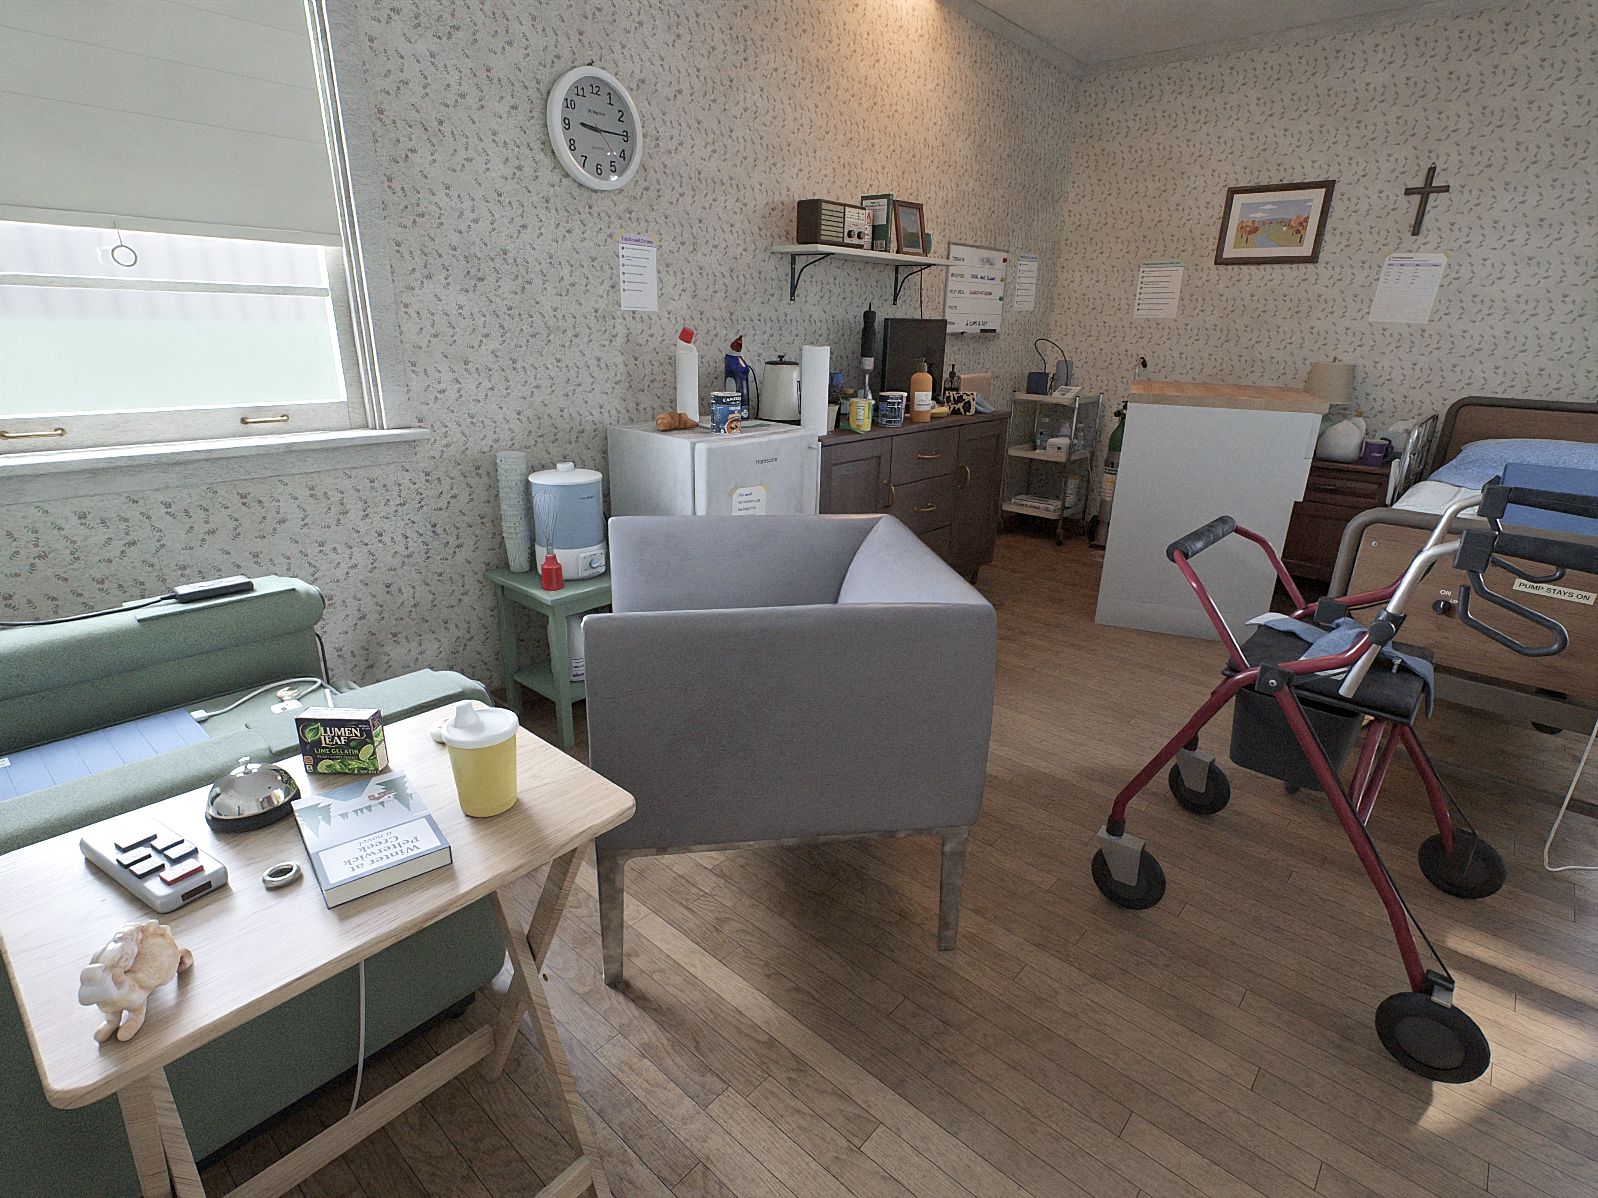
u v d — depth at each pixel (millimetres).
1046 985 1538
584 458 2525
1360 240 3645
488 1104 1282
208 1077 1059
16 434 1573
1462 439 3477
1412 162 3476
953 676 1392
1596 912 1784
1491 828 2069
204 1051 1047
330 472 1993
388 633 2193
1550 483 1984
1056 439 4380
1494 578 1846
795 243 2989
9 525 1592
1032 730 2484
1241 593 3143
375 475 2073
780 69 2749
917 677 1381
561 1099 1078
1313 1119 1299
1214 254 4025
